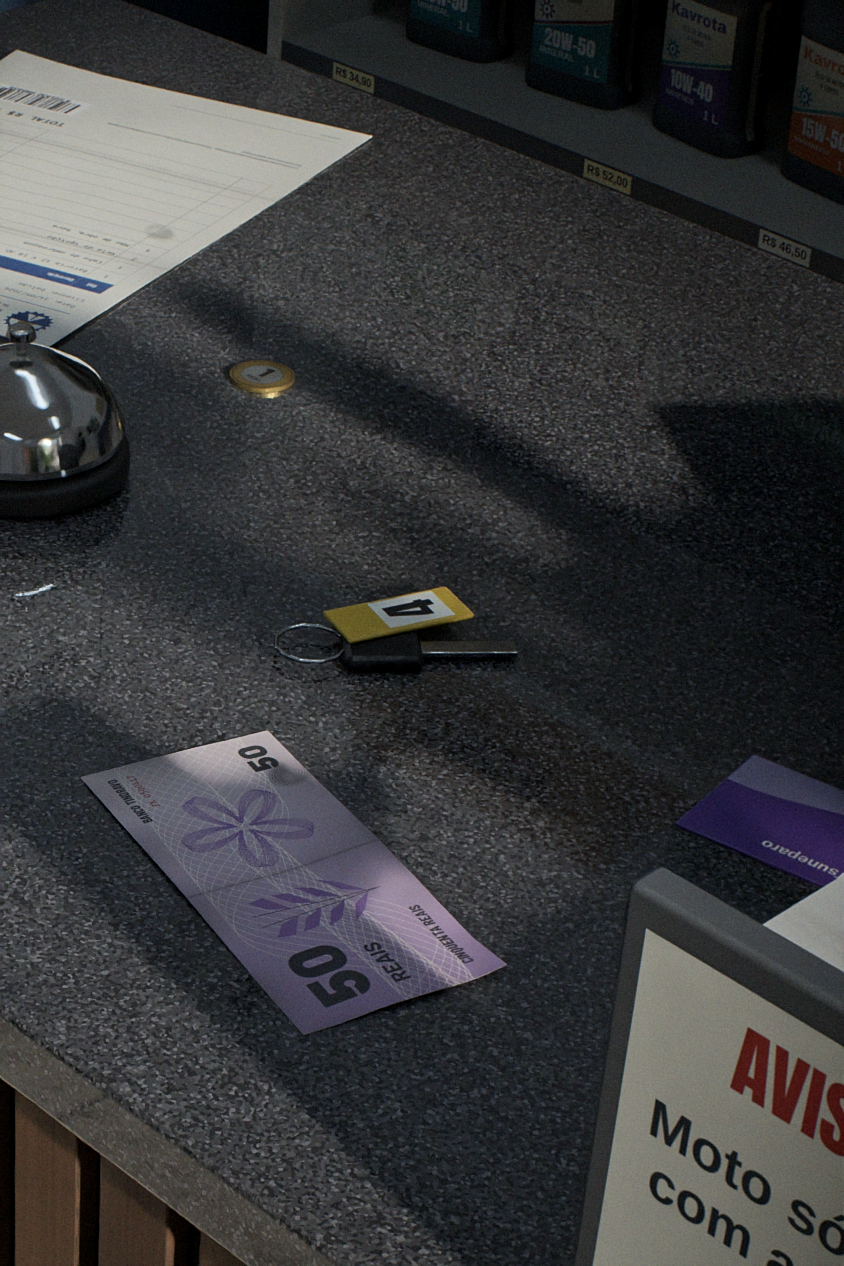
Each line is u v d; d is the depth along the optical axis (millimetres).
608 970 888
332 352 1238
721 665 1032
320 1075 848
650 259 1321
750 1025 652
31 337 1112
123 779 971
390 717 1004
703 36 2578
